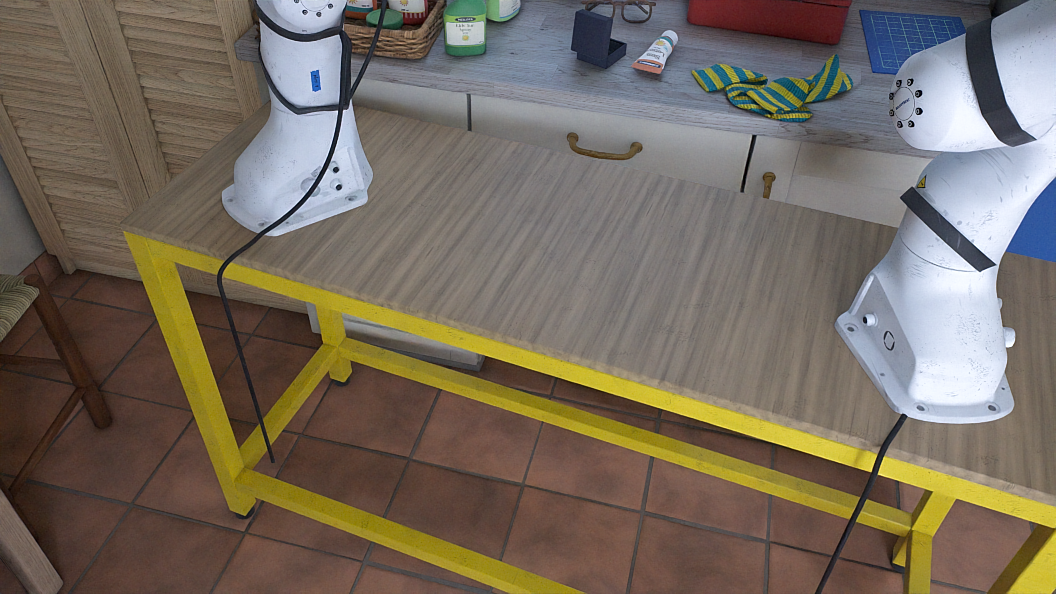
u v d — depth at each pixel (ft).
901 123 2.783
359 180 4.151
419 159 4.446
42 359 5.812
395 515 5.696
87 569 5.410
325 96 3.840
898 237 3.290
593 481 5.911
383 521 5.139
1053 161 2.861
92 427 6.210
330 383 6.550
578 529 5.629
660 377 3.353
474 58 4.837
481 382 5.955
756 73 4.597
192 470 5.942
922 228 3.131
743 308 3.646
